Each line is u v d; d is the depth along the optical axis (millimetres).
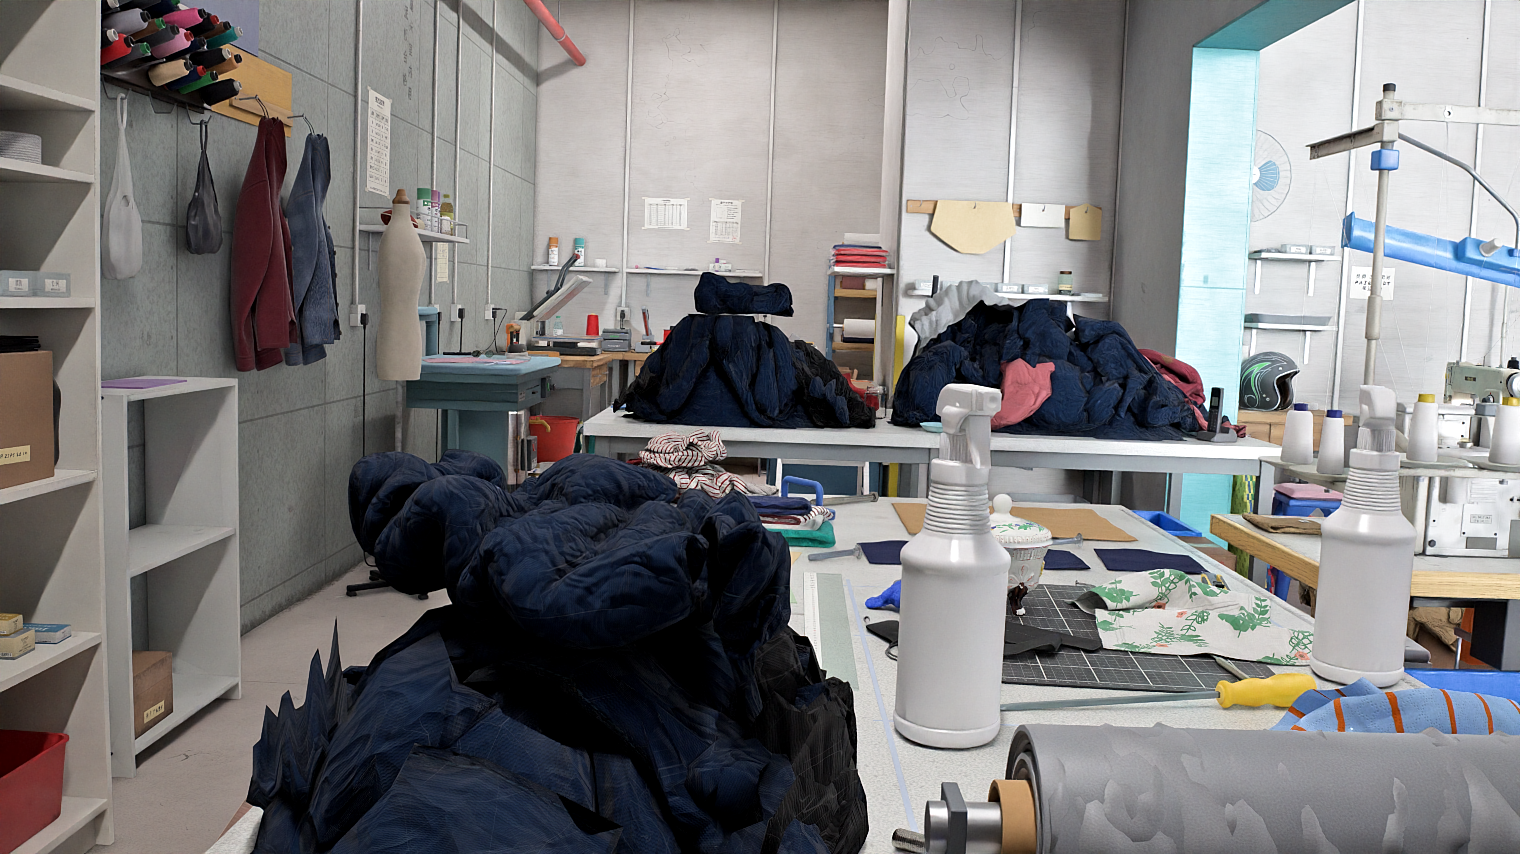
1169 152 5059
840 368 7301
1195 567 1758
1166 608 1452
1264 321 5695
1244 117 4810
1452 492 2119
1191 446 3535
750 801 684
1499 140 5758
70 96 2291
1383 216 1994
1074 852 545
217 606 3459
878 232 8827
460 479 749
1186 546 1941
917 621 1002
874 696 1137
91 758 2508
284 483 4455
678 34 8712
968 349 3894
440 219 5967
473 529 729
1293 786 557
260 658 3882
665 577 663
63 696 2496
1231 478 4948
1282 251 5682
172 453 3419
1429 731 595
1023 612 1440
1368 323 2015
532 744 652
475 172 7096
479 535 732
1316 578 2031
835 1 8675
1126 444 3537
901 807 883
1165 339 5041
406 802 615
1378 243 2000
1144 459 3571
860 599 1516
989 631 996
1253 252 5774
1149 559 1810
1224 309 4883
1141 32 5505
